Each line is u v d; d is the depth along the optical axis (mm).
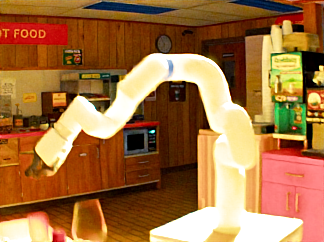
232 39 6733
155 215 4760
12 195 4731
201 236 1416
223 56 7019
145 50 6706
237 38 6653
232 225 1450
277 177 3207
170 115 7062
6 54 5363
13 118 5312
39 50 5646
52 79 5779
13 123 5322
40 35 5620
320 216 2923
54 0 4711
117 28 6378
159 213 4834
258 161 3341
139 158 5796
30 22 5540
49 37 5702
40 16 5604
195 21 6748
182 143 7243
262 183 3321
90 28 6102
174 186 6149
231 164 1395
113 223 4485
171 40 6950
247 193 3443
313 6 3519
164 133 7003
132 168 5734
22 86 5518
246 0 4965
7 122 4792
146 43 6711
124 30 6454
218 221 1473
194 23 6973
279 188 3196
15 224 1612
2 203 4657
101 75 5573
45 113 5592
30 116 5544
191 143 7365
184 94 7222
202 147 3810
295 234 1476
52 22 5737
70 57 5931
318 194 2932
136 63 6615
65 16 5831
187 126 7294
